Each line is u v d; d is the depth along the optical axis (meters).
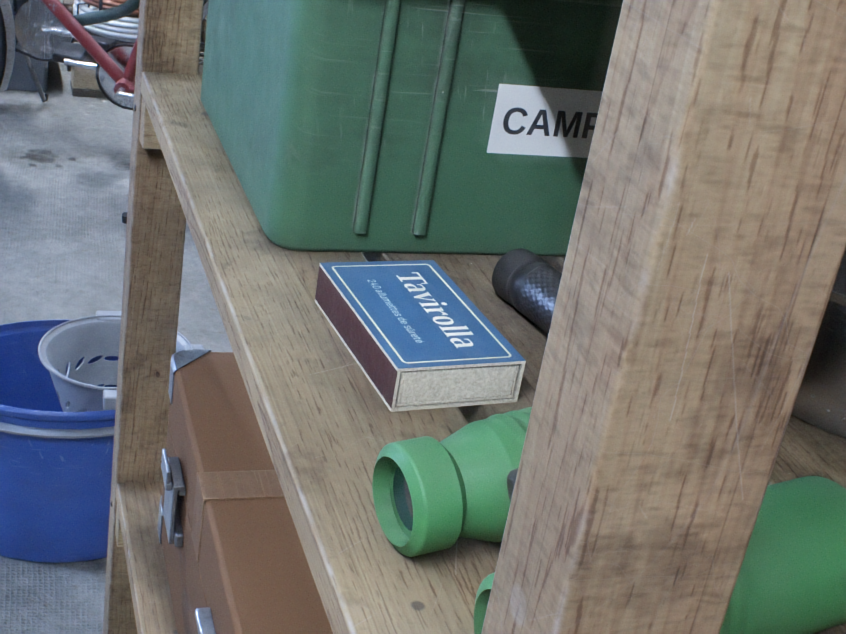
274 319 0.616
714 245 0.235
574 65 0.693
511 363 0.568
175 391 0.970
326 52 0.645
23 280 2.584
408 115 0.676
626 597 0.271
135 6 3.288
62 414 1.668
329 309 0.622
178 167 0.785
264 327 0.607
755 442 0.262
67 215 2.918
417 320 0.591
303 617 0.738
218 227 0.708
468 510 0.448
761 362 0.252
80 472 1.730
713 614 0.283
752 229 0.236
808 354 0.256
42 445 1.695
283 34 0.659
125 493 1.105
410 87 0.669
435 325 0.589
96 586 1.770
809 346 0.254
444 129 0.686
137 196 1.001
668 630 0.281
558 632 0.270
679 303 0.239
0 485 1.731
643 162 0.234
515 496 0.289
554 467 0.270
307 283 0.660
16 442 1.692
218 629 0.771
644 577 0.270
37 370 1.911
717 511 0.268
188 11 0.947
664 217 0.229
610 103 0.246
